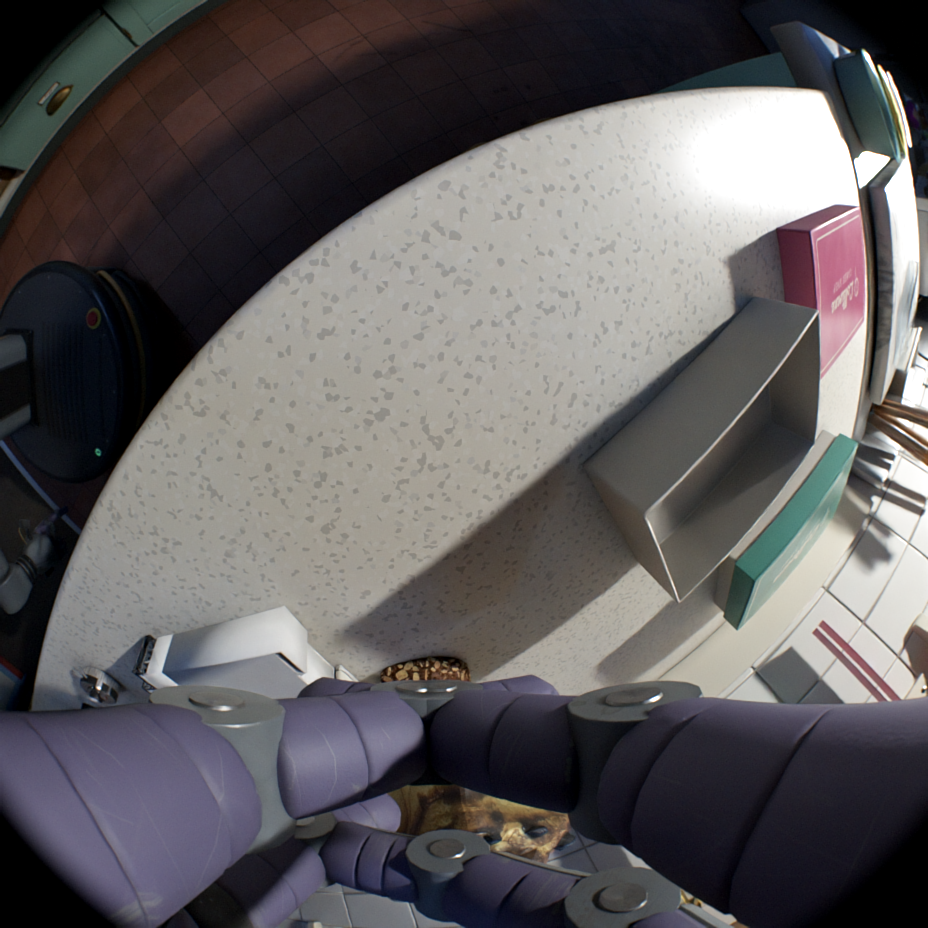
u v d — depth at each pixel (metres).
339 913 0.208
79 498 0.738
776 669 0.273
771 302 0.115
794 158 0.092
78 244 0.435
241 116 0.479
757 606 0.242
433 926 0.180
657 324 0.116
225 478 0.093
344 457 0.104
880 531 0.262
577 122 0.073
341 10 0.359
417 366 0.098
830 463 0.202
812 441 0.144
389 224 0.077
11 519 0.590
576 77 0.639
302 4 0.303
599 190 0.087
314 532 0.112
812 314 0.095
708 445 0.101
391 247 0.081
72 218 0.381
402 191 0.074
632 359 0.120
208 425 0.085
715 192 0.095
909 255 0.158
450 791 0.140
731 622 0.259
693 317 0.120
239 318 0.076
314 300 0.081
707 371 0.120
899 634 0.167
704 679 0.322
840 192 0.111
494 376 0.107
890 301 0.168
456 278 0.090
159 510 0.089
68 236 0.402
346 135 0.613
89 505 0.765
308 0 0.298
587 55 0.590
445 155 0.716
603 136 0.077
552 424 0.122
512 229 0.087
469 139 0.705
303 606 0.125
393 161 0.689
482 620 0.162
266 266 0.722
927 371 0.273
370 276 0.083
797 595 0.308
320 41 0.415
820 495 0.194
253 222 0.653
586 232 0.093
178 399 0.078
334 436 0.100
